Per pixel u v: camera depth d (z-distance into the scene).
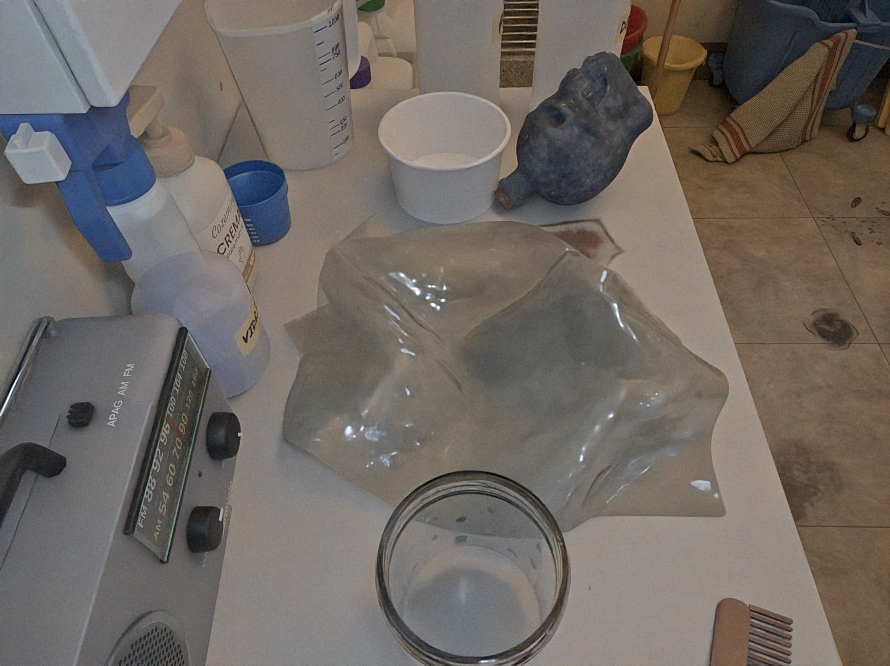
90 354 0.304
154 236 0.325
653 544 0.369
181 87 0.544
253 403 0.437
